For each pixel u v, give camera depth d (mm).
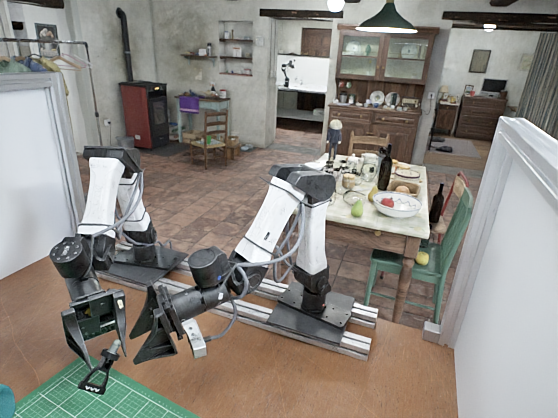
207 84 6269
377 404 796
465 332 868
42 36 4927
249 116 6236
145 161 5294
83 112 5273
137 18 5848
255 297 1113
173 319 684
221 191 4372
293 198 763
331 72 5550
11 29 4165
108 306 712
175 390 801
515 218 660
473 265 862
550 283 462
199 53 5951
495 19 4661
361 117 5161
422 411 786
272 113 6433
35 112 1130
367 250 3254
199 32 5980
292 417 757
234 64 6216
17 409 738
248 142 6421
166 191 4280
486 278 776
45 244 1247
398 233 1969
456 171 5680
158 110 5743
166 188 4366
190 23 5973
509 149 632
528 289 531
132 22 5762
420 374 877
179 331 700
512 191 713
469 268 877
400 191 2332
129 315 1011
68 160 1224
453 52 7883
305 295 969
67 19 4792
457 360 892
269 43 5761
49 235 1255
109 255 795
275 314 977
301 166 817
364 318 1010
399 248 2026
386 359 915
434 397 820
